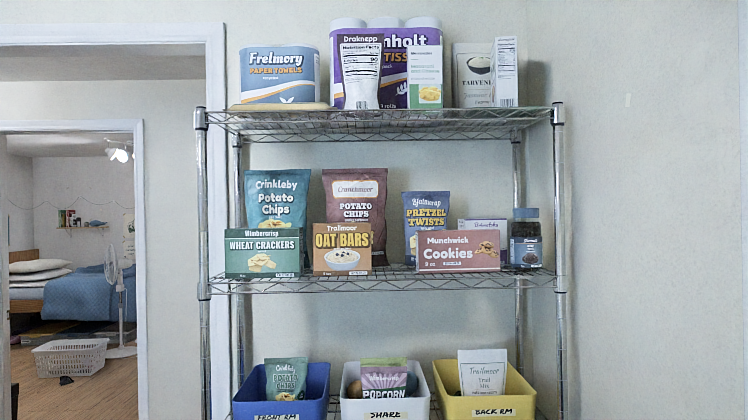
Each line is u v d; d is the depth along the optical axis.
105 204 6.787
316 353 1.556
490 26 1.567
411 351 1.562
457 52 1.416
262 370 1.498
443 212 1.436
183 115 2.905
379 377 1.265
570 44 1.246
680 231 0.825
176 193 2.904
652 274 0.907
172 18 1.545
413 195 1.440
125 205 6.792
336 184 1.412
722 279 0.730
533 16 1.510
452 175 1.565
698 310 0.783
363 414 1.212
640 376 0.953
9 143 5.393
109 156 4.931
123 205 6.792
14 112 2.883
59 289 5.624
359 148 1.558
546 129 1.419
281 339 1.553
